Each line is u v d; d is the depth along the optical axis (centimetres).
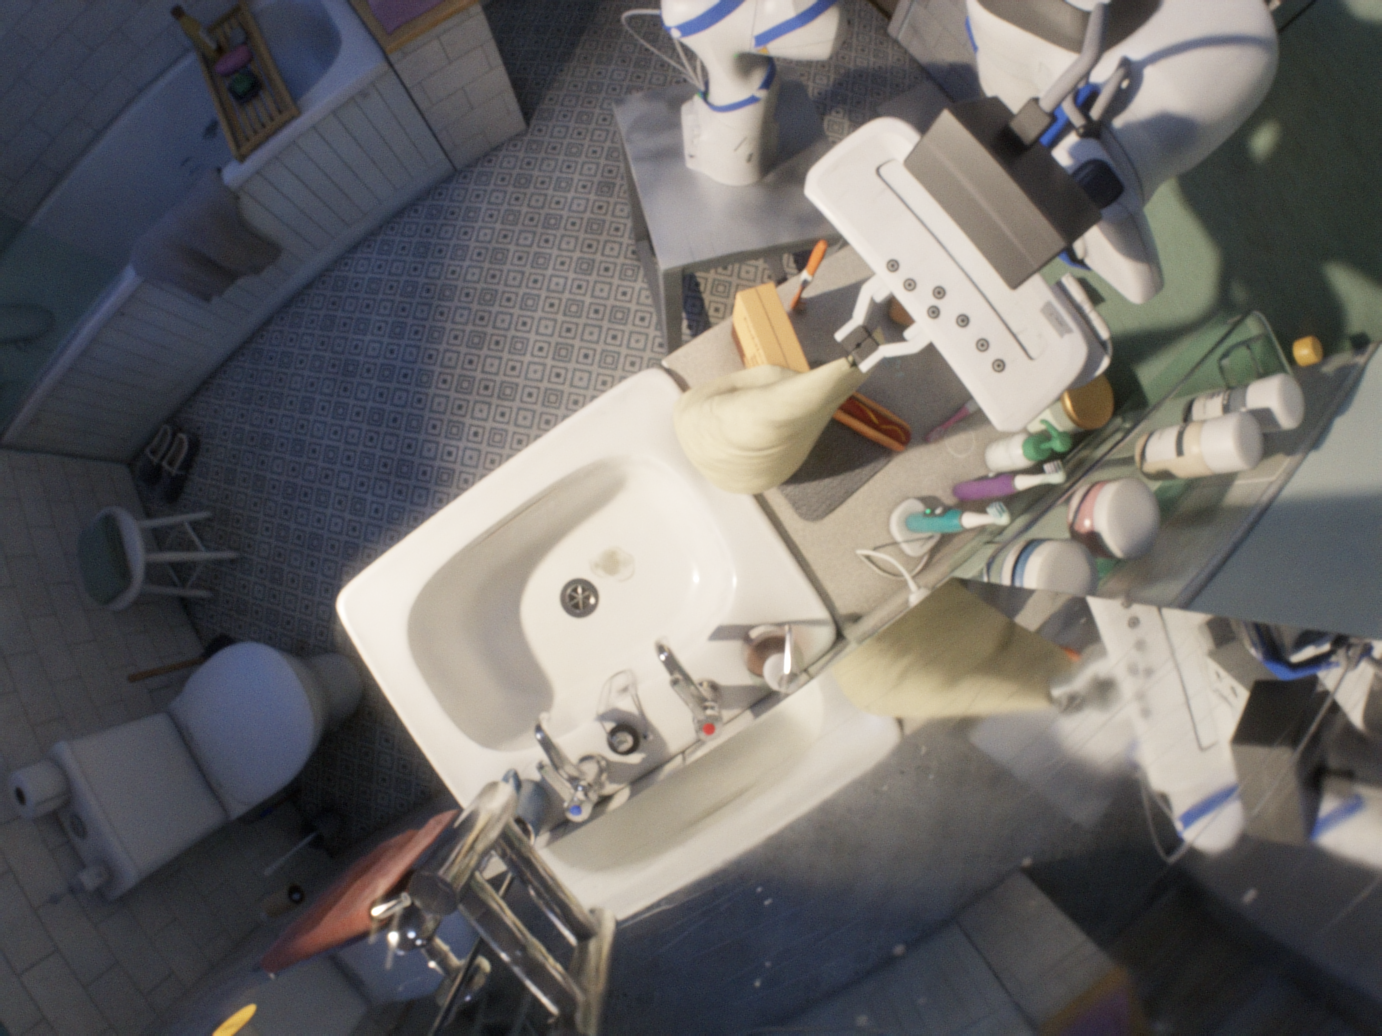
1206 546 34.0
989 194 16.4
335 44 120.7
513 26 163.0
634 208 129.3
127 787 90.7
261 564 157.5
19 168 93.0
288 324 159.7
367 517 158.0
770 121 79.0
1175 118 18.3
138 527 117.0
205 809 108.6
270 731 110.5
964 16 132.1
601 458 75.1
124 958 74.5
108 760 89.7
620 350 159.3
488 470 158.3
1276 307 41.2
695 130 85.6
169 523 138.0
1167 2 16.3
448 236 160.4
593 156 161.1
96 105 98.7
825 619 73.6
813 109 92.8
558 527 87.9
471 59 123.0
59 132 95.6
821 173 29.5
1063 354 26.6
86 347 109.3
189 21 90.1
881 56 162.6
